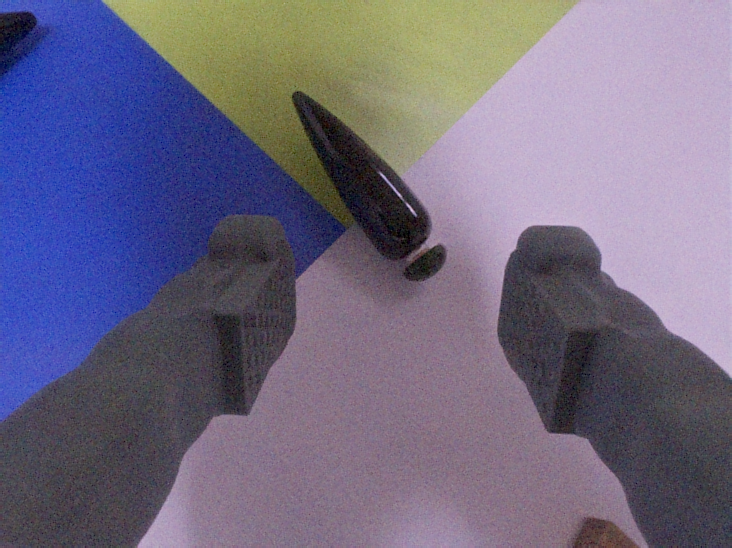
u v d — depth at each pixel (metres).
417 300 0.184
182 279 0.097
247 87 0.192
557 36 0.257
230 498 0.146
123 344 0.073
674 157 0.253
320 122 0.174
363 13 0.222
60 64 0.173
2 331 0.142
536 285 0.095
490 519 0.166
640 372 0.069
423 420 0.170
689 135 0.262
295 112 0.195
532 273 0.100
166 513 0.140
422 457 0.166
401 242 0.168
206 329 0.080
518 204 0.213
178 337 0.075
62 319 0.147
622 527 0.178
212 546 0.141
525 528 0.168
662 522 0.057
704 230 0.242
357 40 0.216
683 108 0.268
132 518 0.057
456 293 0.190
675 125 0.261
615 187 0.234
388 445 0.164
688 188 0.248
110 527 0.052
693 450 0.054
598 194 0.229
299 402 0.160
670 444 0.057
